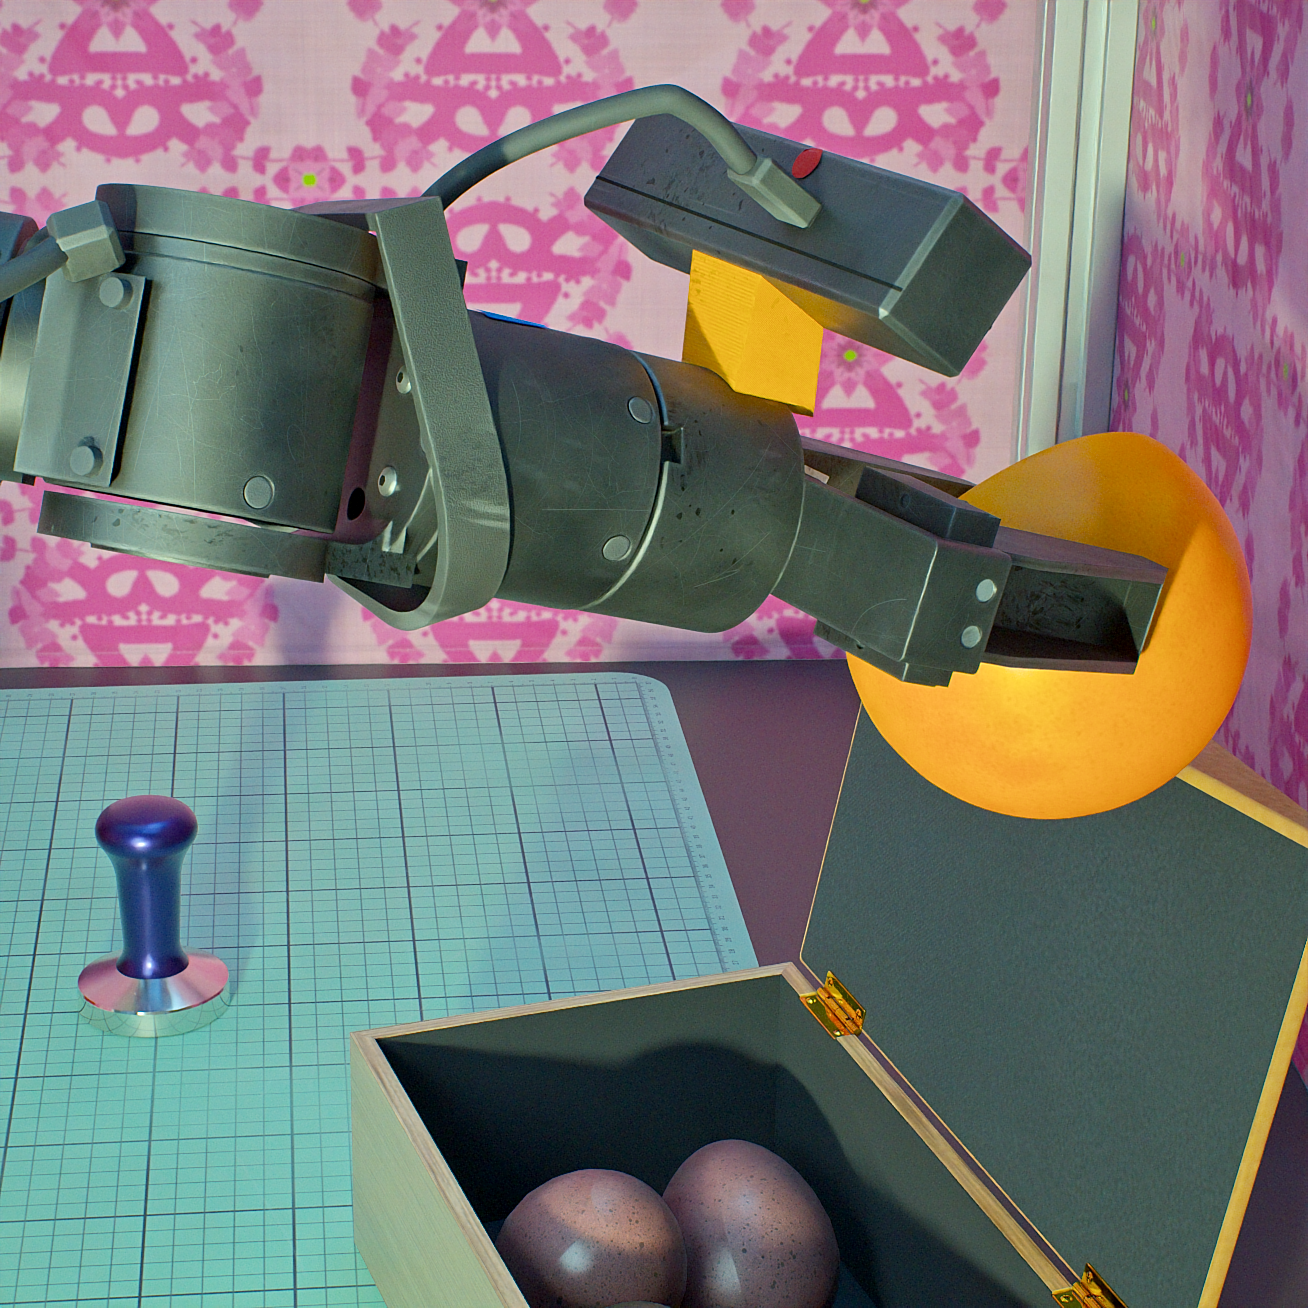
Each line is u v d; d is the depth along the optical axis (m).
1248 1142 0.812
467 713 1.476
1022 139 1.467
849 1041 1.009
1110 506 0.724
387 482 0.626
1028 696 0.722
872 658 0.656
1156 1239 0.848
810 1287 0.953
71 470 0.589
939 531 0.643
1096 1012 0.884
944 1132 1.121
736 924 1.271
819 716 1.486
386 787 1.394
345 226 0.600
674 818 1.368
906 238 0.623
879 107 1.457
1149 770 0.741
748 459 0.658
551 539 0.636
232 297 0.589
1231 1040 0.822
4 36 1.418
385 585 0.668
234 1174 1.082
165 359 0.589
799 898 1.300
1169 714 0.730
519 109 1.446
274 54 1.429
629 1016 1.036
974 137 1.465
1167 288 1.362
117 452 0.591
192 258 0.589
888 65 1.450
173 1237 1.044
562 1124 1.043
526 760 1.425
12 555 1.508
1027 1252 0.896
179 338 0.589
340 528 0.638
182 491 0.589
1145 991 0.862
